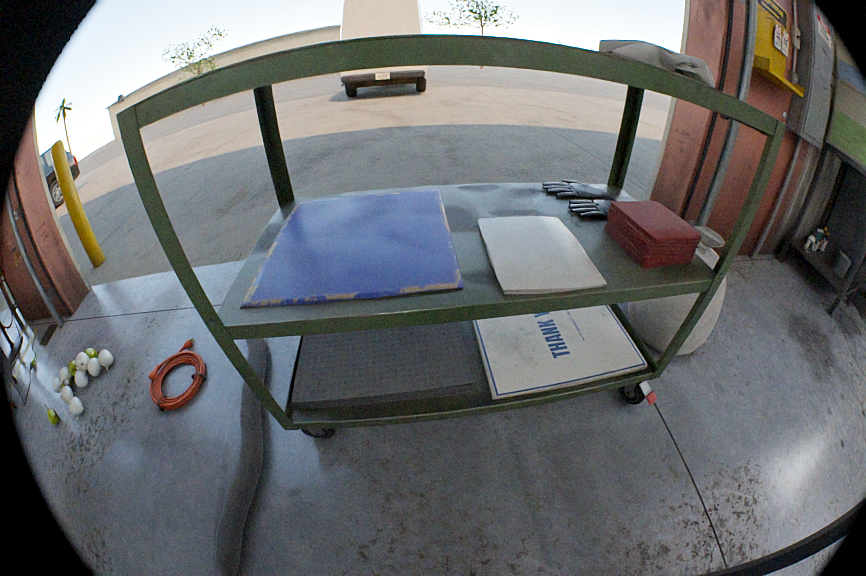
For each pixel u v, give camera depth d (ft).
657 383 3.122
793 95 2.857
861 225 3.604
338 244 2.067
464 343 3.029
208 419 2.641
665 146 4.391
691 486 2.181
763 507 1.776
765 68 2.337
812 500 1.537
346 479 2.387
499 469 2.508
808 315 3.876
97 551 0.966
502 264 1.876
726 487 2.080
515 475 2.462
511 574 1.817
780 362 3.153
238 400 2.870
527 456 2.594
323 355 2.705
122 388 2.678
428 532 2.086
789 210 4.742
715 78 2.944
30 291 2.745
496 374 2.699
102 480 1.685
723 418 2.676
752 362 3.220
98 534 1.152
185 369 3.079
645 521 2.021
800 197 4.488
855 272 3.056
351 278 1.789
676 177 4.302
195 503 1.941
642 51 1.368
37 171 2.004
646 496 2.196
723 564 1.494
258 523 1.961
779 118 3.252
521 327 3.122
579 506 2.211
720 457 2.340
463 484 2.407
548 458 2.570
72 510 1.113
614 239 2.197
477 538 2.053
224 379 3.049
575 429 2.778
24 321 3.036
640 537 1.919
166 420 2.520
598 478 2.387
